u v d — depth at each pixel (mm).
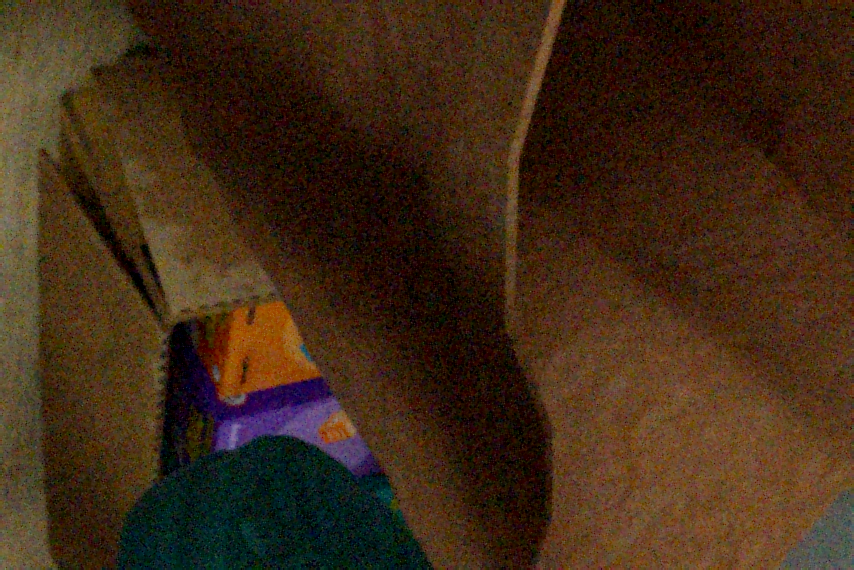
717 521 244
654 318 270
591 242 290
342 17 139
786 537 234
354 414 257
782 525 236
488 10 84
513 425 129
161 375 391
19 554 673
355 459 569
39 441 611
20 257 516
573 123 342
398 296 169
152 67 436
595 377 272
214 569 59
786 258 302
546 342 281
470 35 90
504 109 84
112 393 438
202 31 229
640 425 262
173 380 541
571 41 368
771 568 233
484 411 142
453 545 207
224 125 243
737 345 264
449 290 137
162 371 389
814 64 291
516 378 115
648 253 296
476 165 93
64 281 451
